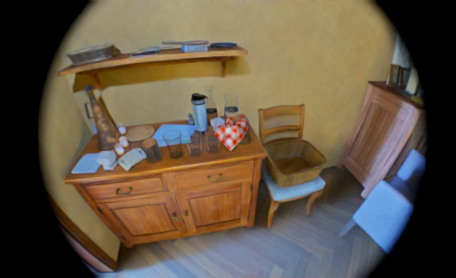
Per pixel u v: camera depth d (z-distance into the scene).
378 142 1.445
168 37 0.958
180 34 0.963
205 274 1.150
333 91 1.426
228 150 0.967
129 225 1.101
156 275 1.124
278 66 1.203
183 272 1.155
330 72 1.315
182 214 1.136
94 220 1.041
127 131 1.136
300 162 1.437
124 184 0.874
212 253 1.277
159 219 1.123
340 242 1.304
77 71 0.727
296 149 1.475
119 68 0.971
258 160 0.993
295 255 1.249
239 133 0.919
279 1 0.963
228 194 1.119
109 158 0.808
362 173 1.652
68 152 0.902
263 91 1.289
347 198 1.661
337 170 1.992
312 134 1.662
